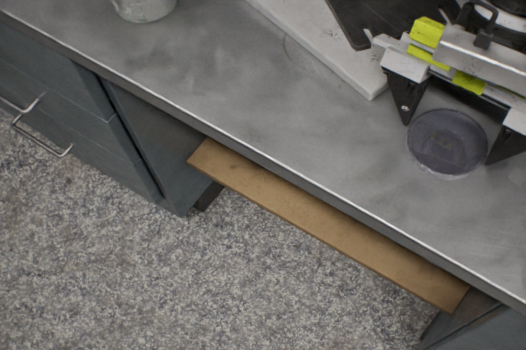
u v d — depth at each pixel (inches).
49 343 59.91
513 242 25.82
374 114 28.05
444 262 26.06
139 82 29.01
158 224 63.80
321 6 29.28
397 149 27.44
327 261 61.94
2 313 61.05
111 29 30.11
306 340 59.36
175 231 63.49
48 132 55.49
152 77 29.08
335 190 26.89
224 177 51.77
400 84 26.06
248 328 59.94
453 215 26.33
